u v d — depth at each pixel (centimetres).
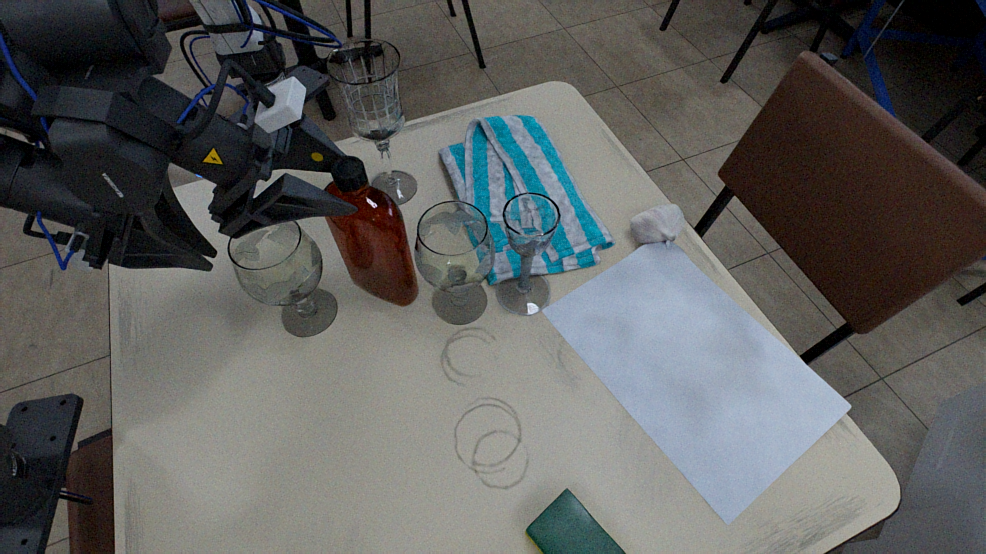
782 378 58.1
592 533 47.4
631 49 219.5
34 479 49.4
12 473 45.6
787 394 57.0
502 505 50.9
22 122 40.0
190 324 62.4
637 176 75.7
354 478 52.4
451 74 210.5
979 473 91.9
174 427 55.4
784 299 150.3
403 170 76.6
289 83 40.5
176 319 62.8
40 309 149.7
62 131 32.5
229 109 199.0
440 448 54.0
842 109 73.6
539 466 53.0
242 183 43.7
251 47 69.6
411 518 50.3
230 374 58.8
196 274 66.4
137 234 46.4
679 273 66.1
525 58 216.3
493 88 205.3
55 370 139.1
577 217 67.5
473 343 60.8
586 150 78.8
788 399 56.7
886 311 73.8
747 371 58.5
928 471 105.9
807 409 56.1
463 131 81.3
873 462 53.0
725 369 58.7
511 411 56.2
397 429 55.2
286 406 56.6
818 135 77.6
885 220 71.4
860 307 77.1
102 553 74.6
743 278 154.5
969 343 142.2
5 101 39.0
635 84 206.3
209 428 55.3
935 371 137.7
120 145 34.1
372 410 56.3
